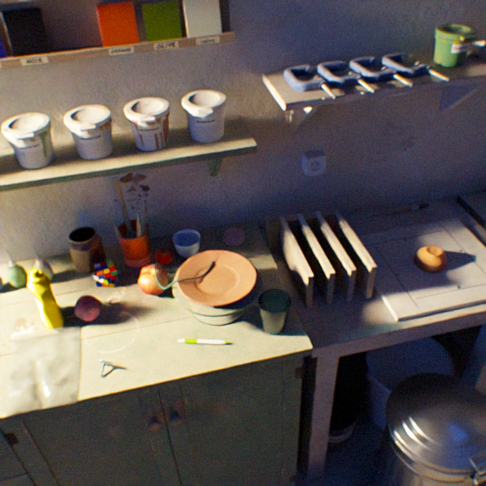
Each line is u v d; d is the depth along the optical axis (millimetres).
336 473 2009
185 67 1423
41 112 1405
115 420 1383
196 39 1322
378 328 1468
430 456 1424
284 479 1822
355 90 1362
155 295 1533
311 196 1810
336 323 1488
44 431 1339
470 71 1432
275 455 1712
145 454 1520
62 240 1676
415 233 1767
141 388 1293
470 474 1407
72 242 1547
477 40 1586
